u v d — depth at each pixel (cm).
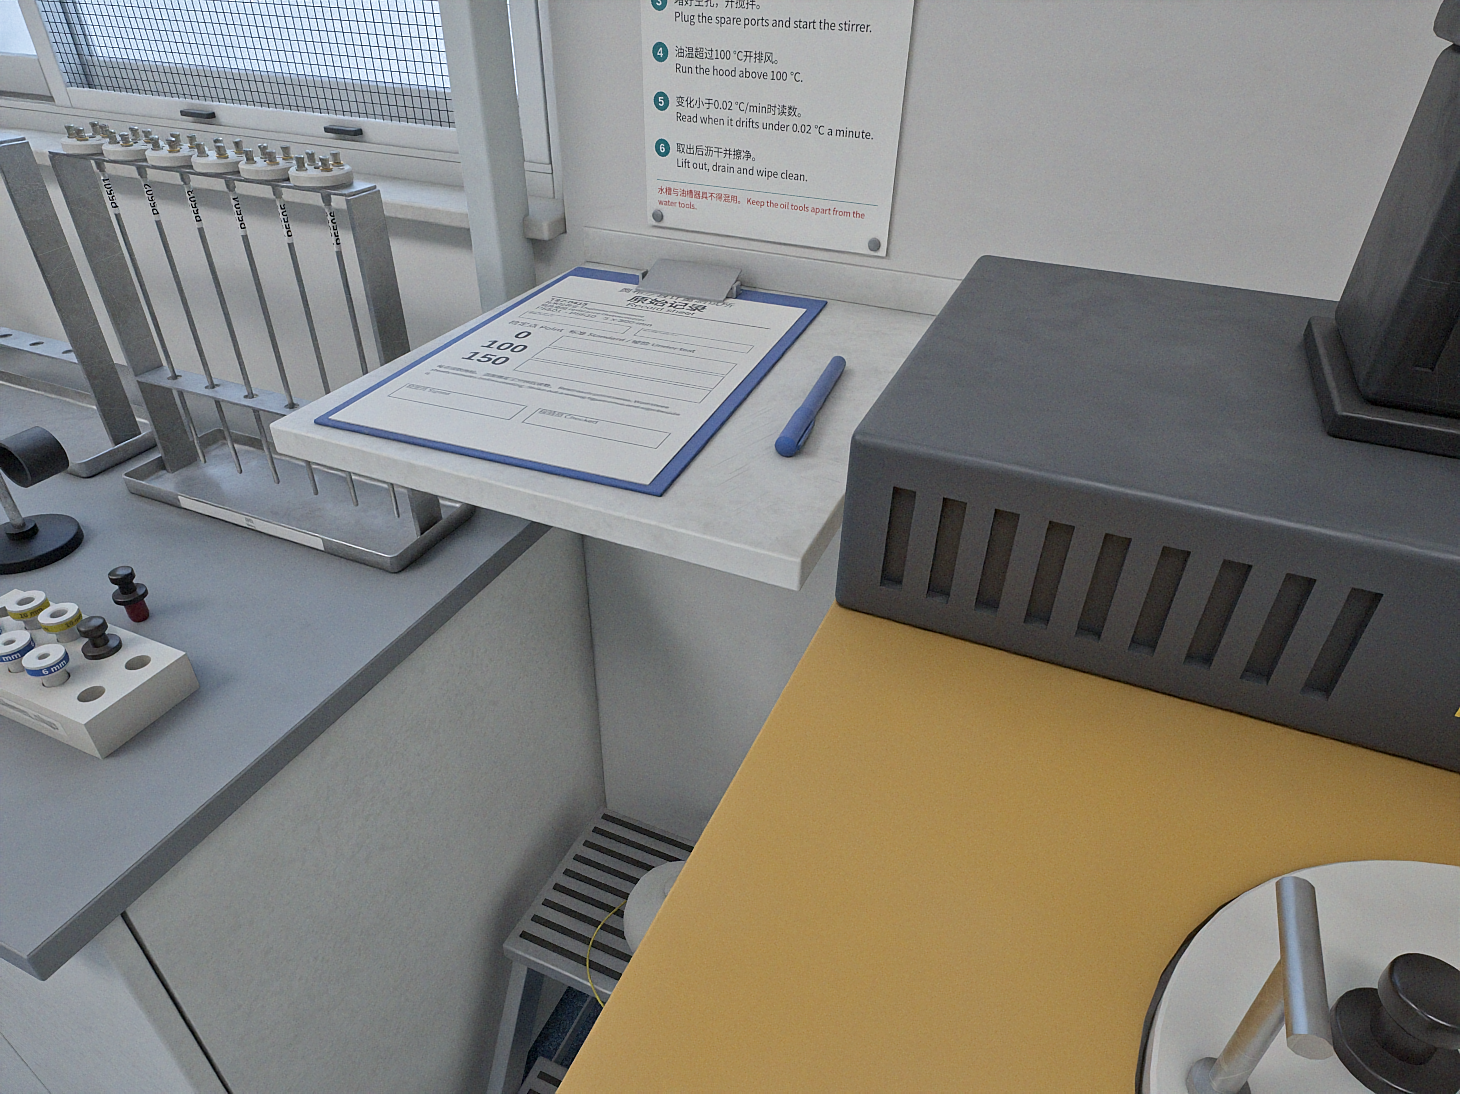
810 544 44.8
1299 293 61.7
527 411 55.6
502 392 57.8
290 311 101.4
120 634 68.3
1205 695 29.9
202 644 72.7
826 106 67.4
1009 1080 20.3
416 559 83.0
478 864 96.8
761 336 66.6
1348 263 59.7
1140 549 28.2
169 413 92.8
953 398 32.4
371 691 73.8
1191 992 21.5
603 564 102.1
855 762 28.1
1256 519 26.4
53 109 106.2
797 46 66.0
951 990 22.0
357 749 74.0
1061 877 24.8
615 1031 21.1
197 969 63.7
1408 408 29.7
